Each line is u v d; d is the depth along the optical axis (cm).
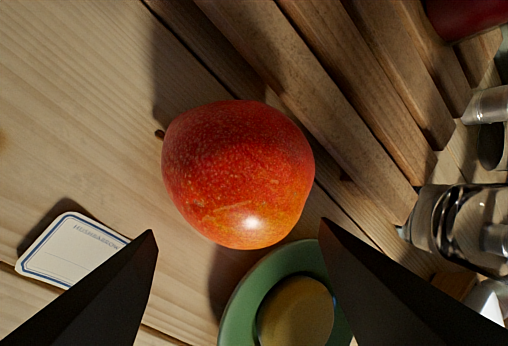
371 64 16.0
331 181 18.9
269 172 8.1
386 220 22.2
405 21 17.7
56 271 11.5
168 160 9.3
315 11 13.7
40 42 10.7
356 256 5.3
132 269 5.8
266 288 14.9
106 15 11.7
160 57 12.9
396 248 23.2
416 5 17.5
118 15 11.9
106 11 11.7
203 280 14.9
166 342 14.2
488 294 21.9
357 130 15.8
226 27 11.8
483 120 25.0
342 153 15.5
